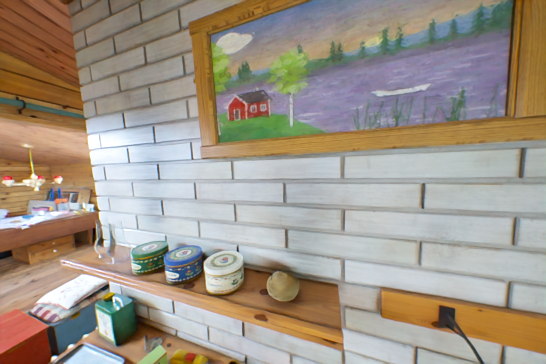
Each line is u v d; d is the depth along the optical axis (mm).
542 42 232
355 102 322
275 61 361
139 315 626
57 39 730
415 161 309
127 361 498
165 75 469
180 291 355
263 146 378
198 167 468
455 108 277
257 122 389
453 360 323
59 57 825
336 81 328
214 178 455
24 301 1550
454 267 307
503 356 302
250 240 440
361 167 338
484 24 256
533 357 286
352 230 357
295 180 390
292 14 340
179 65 451
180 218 517
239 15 364
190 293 348
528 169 264
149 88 499
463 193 292
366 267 355
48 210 2841
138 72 500
